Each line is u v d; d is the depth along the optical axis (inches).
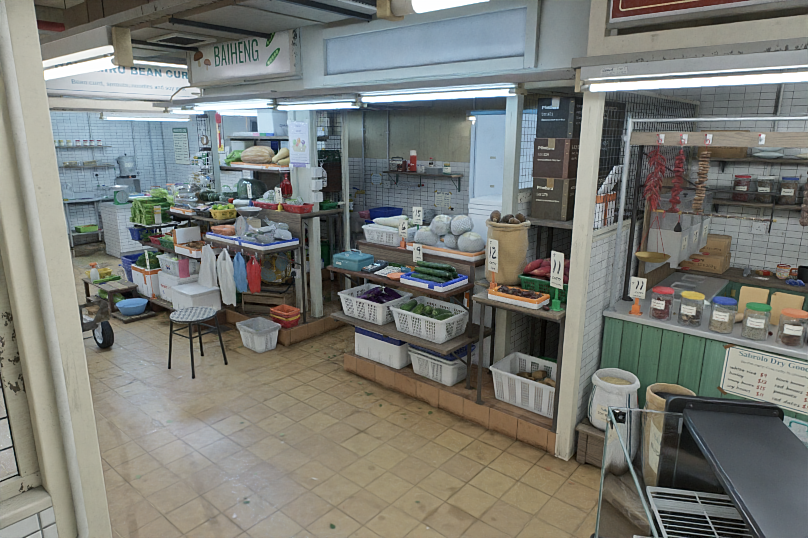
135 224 235.51
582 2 117.27
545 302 119.80
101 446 127.98
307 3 135.63
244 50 193.54
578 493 111.75
